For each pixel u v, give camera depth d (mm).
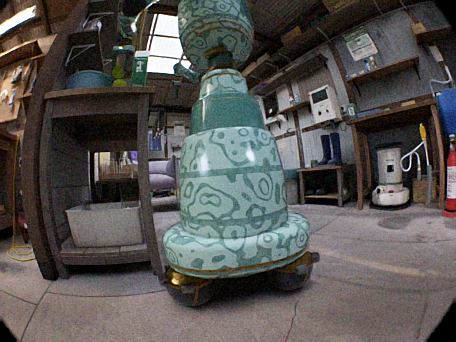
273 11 1735
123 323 276
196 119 490
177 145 4287
